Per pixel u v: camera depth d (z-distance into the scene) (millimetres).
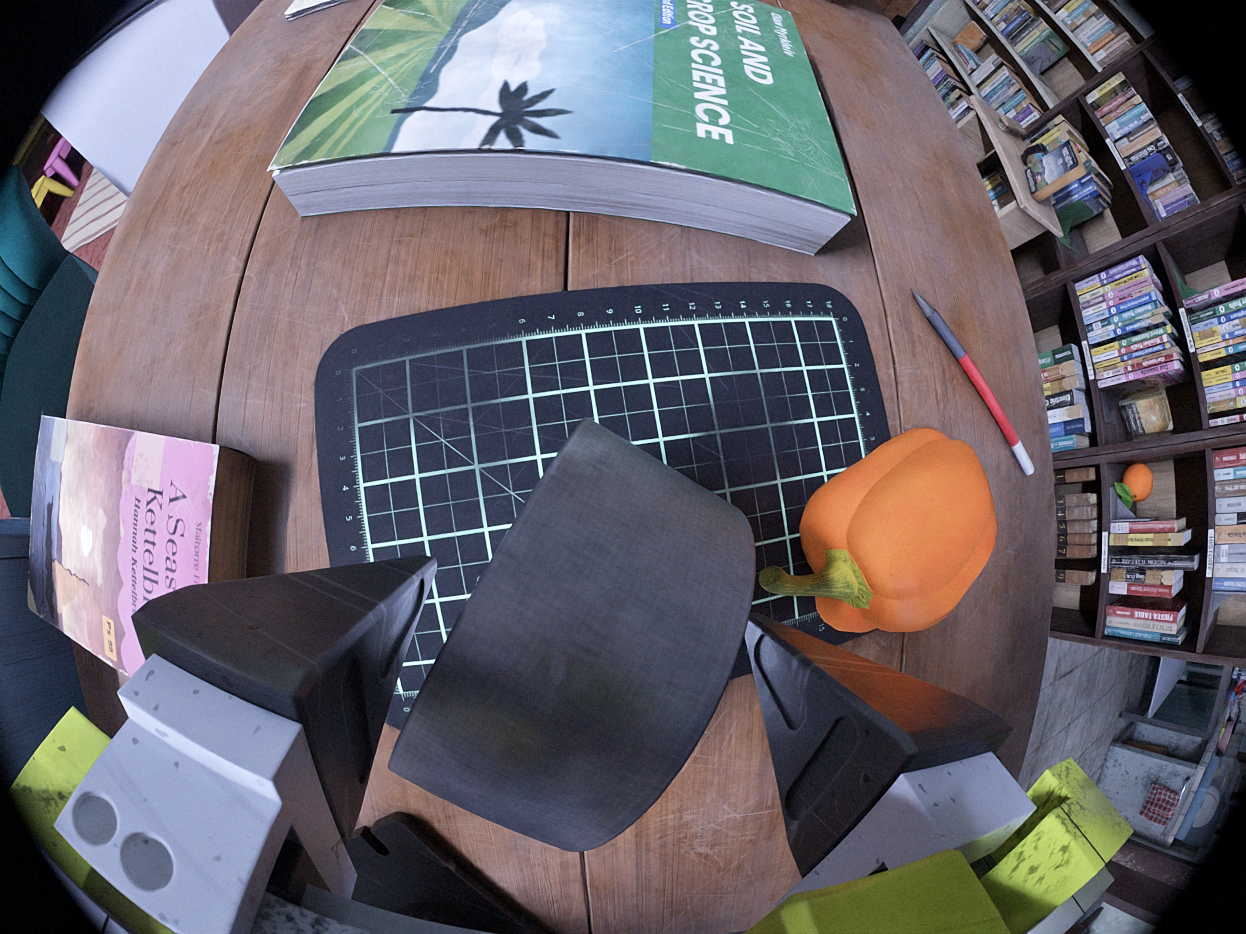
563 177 172
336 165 144
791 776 68
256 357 168
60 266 327
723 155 167
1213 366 377
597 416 191
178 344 159
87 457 119
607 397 192
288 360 171
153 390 155
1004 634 227
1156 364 524
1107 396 721
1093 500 768
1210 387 371
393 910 147
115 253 146
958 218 248
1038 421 245
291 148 135
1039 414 246
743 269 210
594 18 169
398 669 70
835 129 235
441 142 147
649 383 195
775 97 180
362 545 171
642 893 179
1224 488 346
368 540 172
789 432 204
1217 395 352
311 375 173
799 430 205
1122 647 596
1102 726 1271
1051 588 239
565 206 194
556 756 72
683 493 104
